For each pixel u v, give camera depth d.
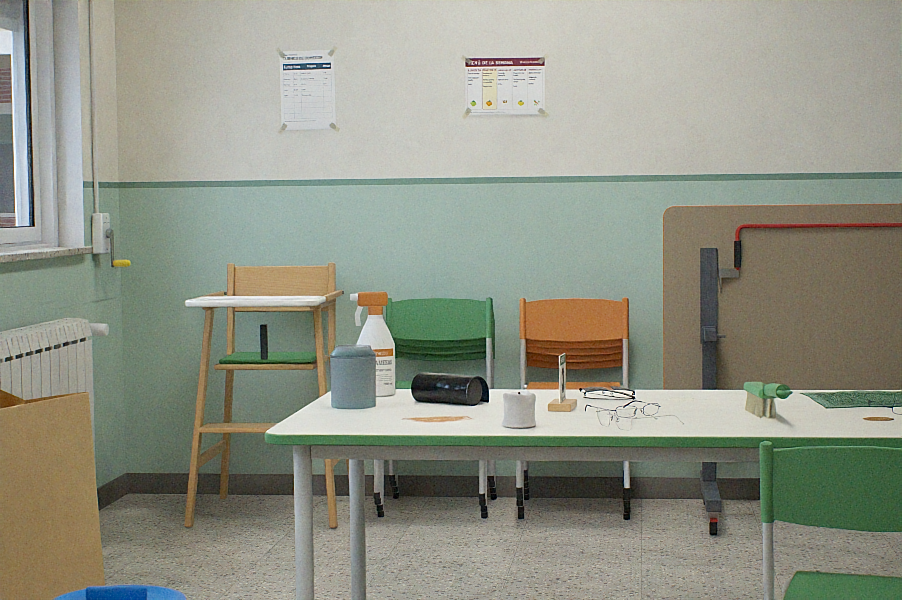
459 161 6.003
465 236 6.020
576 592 4.586
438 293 6.046
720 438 3.274
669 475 5.993
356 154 6.046
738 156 5.884
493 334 5.930
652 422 3.486
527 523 5.568
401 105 6.014
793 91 5.846
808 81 5.837
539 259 5.994
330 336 5.895
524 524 5.552
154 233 6.157
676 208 5.656
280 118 6.070
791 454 2.888
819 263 5.605
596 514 5.712
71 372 5.283
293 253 6.100
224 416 5.985
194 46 6.089
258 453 6.169
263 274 5.941
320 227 6.081
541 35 5.937
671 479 5.981
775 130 5.863
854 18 5.803
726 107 5.877
